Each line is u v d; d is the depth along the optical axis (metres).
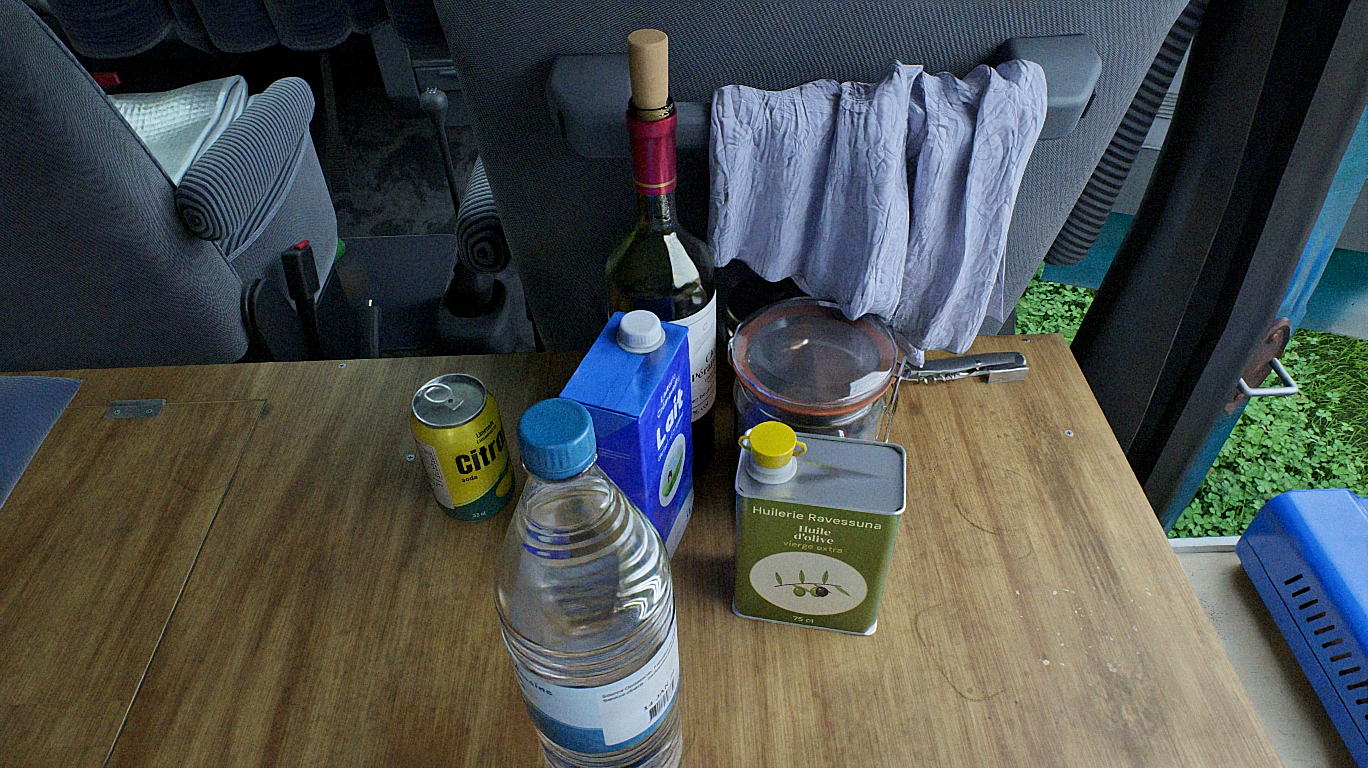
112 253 0.902
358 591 0.670
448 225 1.991
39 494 0.749
